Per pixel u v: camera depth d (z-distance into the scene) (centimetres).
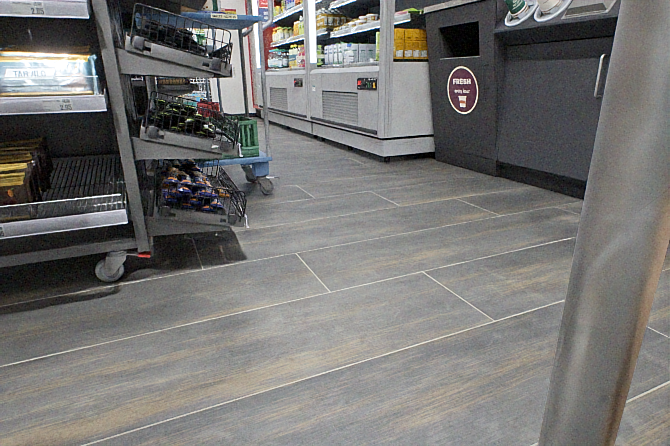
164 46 110.1
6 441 69.5
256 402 77.1
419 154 316.9
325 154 322.4
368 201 199.8
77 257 141.3
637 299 11.4
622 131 10.4
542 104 203.6
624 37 10.1
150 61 110.9
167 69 112.9
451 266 130.7
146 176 172.3
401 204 194.4
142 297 114.8
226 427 71.6
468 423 71.7
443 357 88.6
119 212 110.9
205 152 123.1
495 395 77.9
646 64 9.8
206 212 127.0
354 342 94.1
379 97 267.6
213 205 129.4
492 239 151.6
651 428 70.2
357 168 271.8
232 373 84.7
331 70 332.2
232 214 130.4
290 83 424.0
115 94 108.2
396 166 276.1
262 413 74.5
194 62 113.9
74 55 103.0
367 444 67.9
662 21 9.4
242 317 104.5
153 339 96.2
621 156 10.6
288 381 82.3
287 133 446.5
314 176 251.6
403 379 82.4
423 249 143.8
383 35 253.1
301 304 110.1
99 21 102.3
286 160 301.3
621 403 12.8
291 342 94.4
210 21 183.4
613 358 12.1
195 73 115.8
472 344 92.7
